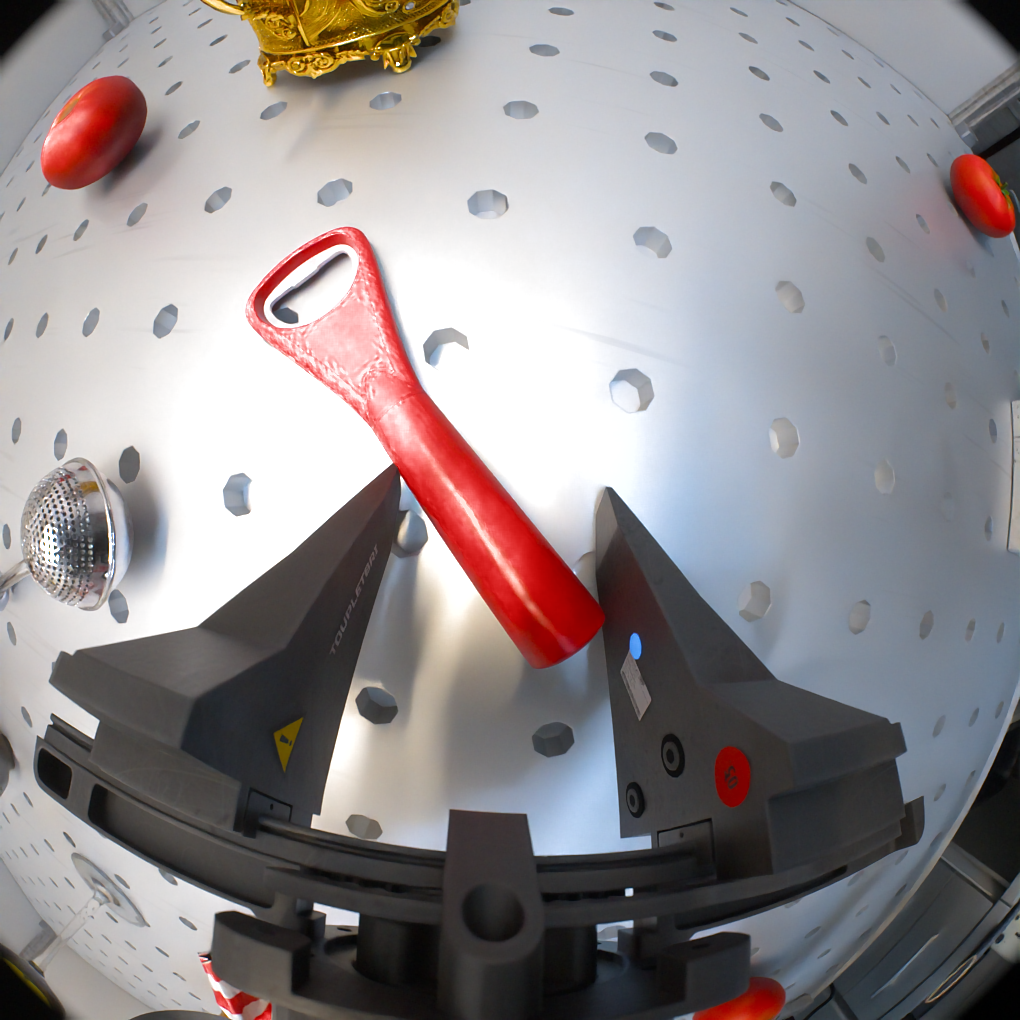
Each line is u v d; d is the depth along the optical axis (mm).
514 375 115
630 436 116
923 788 126
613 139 115
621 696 89
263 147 110
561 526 116
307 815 67
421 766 116
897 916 313
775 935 124
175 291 110
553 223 115
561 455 116
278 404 113
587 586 129
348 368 101
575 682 117
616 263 116
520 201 114
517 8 112
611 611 97
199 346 111
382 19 82
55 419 108
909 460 121
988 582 125
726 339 117
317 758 74
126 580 111
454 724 116
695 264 116
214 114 108
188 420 111
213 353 111
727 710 53
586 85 114
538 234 115
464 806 116
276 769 56
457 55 112
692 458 117
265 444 113
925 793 126
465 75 112
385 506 93
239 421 112
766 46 117
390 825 116
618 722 89
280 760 57
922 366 121
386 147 112
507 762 117
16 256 102
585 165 115
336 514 84
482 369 115
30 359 106
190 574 112
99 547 84
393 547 121
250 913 114
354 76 110
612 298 116
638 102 115
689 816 56
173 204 109
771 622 119
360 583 86
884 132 120
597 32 114
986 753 130
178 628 112
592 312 116
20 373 106
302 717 65
